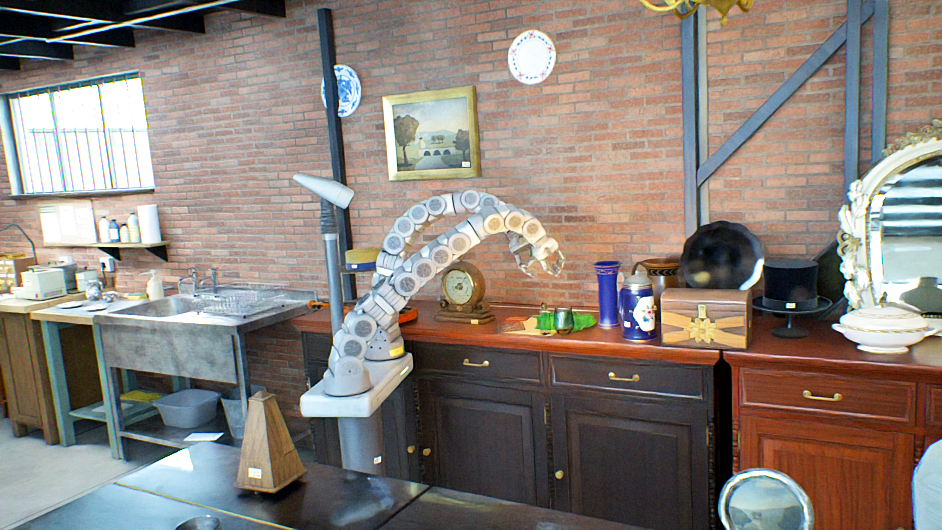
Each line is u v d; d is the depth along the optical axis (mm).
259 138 4158
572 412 2816
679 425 2615
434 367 3092
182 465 1879
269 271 4298
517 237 2860
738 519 1241
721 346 2482
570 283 3372
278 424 1706
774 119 2838
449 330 2998
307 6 3837
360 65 3733
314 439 3506
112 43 4388
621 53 3080
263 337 4419
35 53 4609
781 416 2432
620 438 2731
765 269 2557
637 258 3197
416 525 1496
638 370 2650
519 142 3377
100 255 5060
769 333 2637
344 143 3869
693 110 2922
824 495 2409
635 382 2663
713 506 2590
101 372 4331
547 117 3289
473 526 1477
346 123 3840
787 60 2780
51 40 4029
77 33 3911
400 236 2918
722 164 2960
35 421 4739
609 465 2773
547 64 3228
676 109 3008
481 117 3453
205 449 1977
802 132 2795
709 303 2477
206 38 4225
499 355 2926
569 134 3255
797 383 2389
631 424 2706
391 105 3664
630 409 2691
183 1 3375
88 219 5030
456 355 3027
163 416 4328
